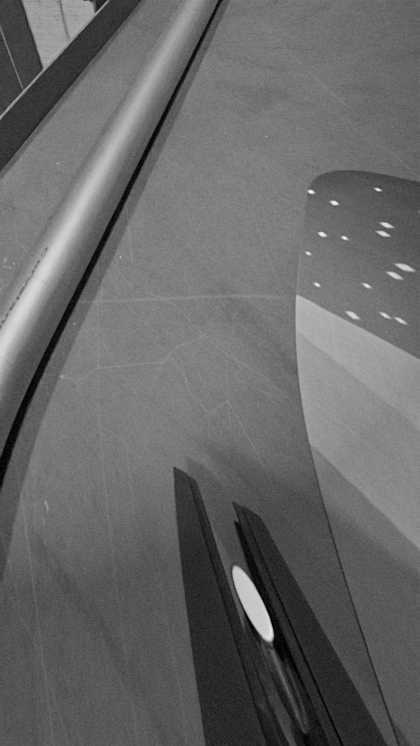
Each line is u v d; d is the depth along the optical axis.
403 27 0.273
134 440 0.146
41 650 0.134
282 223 0.187
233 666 0.105
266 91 0.259
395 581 0.130
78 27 1.194
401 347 0.152
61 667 0.132
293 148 0.218
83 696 0.130
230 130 0.242
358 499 0.135
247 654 0.109
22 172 0.268
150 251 0.196
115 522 0.138
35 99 0.297
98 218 0.194
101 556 0.136
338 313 0.158
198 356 0.157
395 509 0.134
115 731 0.127
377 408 0.144
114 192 0.205
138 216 0.214
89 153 0.225
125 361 0.162
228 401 0.147
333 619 0.128
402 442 0.140
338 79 0.249
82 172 0.213
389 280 0.165
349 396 0.145
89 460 0.146
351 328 0.155
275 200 0.197
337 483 0.136
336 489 0.135
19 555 0.141
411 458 0.139
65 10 1.185
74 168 0.257
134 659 0.129
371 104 0.229
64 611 0.134
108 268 0.196
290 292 0.166
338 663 0.112
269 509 0.135
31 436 0.154
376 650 0.126
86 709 0.129
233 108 0.256
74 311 0.184
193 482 0.132
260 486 0.137
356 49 0.267
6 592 0.139
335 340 0.153
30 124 0.296
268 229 0.187
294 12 0.320
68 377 0.164
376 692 0.125
